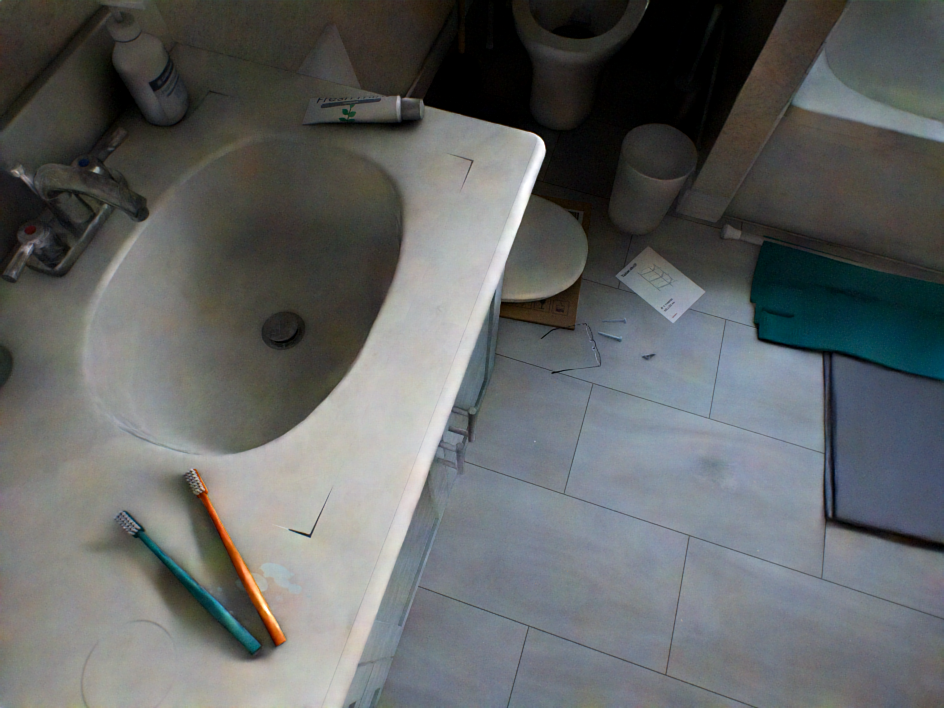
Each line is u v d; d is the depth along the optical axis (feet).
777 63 4.440
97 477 1.974
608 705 4.168
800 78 4.484
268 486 1.970
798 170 5.263
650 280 5.660
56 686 1.717
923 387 5.154
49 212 2.430
